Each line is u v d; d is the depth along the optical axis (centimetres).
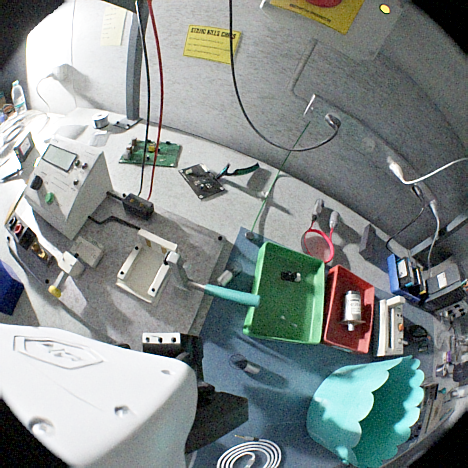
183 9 19.7
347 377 19.5
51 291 15.4
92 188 23.3
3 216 17.9
